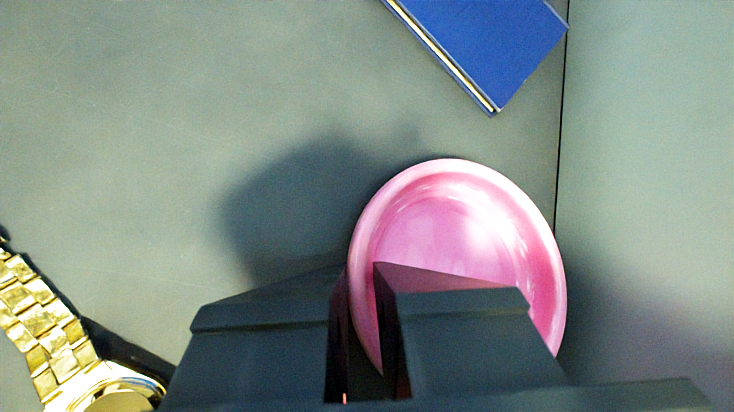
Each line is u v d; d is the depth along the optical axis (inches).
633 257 6.31
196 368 1.99
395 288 2.62
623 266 6.42
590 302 6.80
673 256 5.69
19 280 4.59
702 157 5.80
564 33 10.05
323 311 2.25
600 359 6.22
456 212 7.13
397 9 8.27
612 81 8.26
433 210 6.94
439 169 6.23
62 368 4.34
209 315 2.24
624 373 5.77
